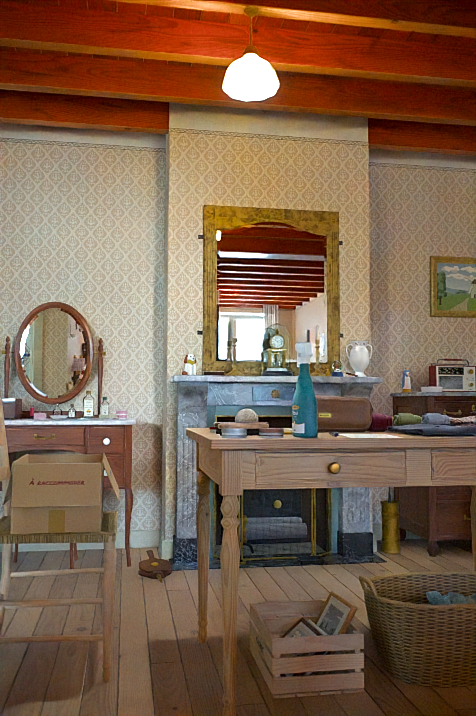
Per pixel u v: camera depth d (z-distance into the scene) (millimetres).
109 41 2970
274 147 3919
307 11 2682
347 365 3898
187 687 2015
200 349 3760
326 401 2149
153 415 4006
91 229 4024
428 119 3698
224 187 3851
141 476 3969
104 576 2060
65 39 2937
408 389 4125
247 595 2961
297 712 1844
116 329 4006
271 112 3931
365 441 1824
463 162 4470
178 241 3783
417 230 4379
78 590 3031
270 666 1958
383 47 3191
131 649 2310
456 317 4376
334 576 3288
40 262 3960
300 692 1953
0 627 2342
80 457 2440
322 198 3946
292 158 3933
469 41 3214
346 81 3606
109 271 4024
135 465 3968
